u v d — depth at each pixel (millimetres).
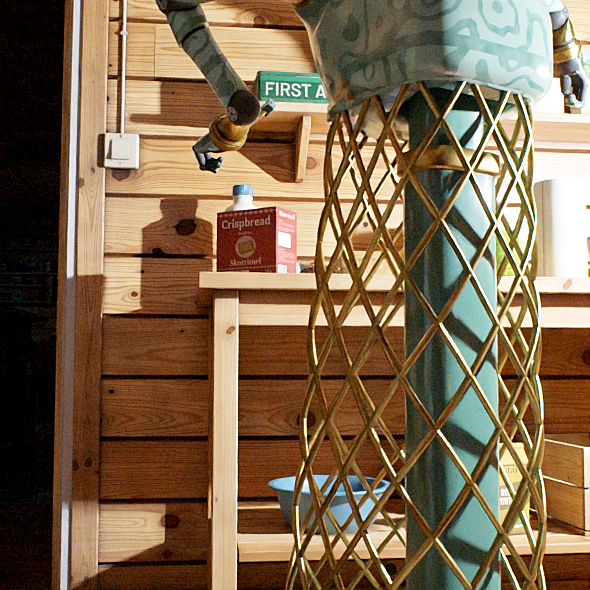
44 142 5642
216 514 1411
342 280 1443
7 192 8710
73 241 1882
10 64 4369
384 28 1009
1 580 2107
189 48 1328
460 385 969
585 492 1549
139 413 1876
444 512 1000
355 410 1933
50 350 7540
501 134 1146
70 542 1832
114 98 1923
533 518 1724
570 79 1681
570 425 1990
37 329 10134
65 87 2029
